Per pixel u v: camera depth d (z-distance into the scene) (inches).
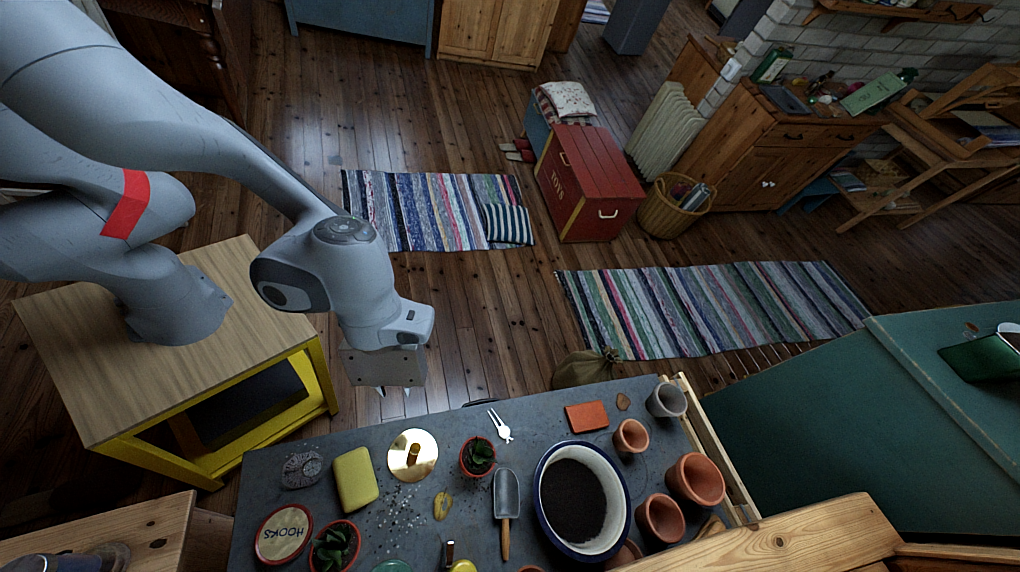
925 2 89.87
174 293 32.10
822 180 124.69
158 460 38.49
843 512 34.46
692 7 215.17
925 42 103.73
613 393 39.94
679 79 111.53
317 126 95.46
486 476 32.56
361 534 28.50
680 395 38.74
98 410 32.44
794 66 97.89
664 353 84.26
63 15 15.61
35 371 56.26
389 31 116.43
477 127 112.37
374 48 119.87
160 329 34.34
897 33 98.87
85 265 25.93
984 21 98.18
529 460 34.15
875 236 131.54
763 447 47.05
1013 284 131.97
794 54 94.98
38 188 70.11
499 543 30.30
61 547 27.65
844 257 121.22
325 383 49.90
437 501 30.54
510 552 30.18
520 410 36.39
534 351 76.50
